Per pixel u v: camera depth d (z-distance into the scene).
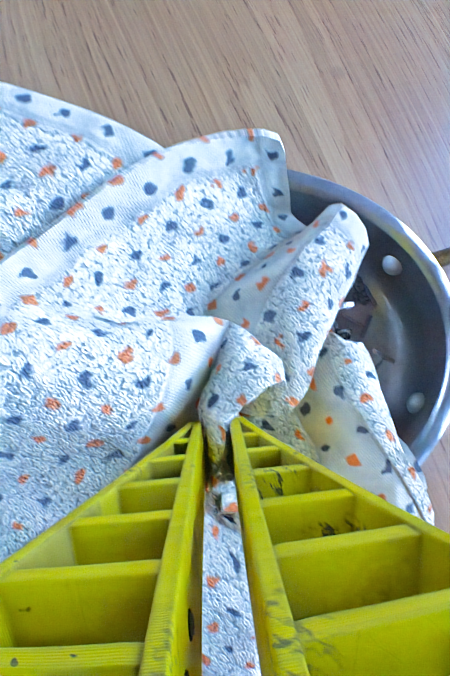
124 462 0.115
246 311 0.127
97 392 0.098
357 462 0.126
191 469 0.078
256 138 0.119
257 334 0.127
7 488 0.099
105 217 0.108
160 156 0.109
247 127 0.169
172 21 0.165
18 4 0.149
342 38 0.184
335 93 0.180
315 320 0.122
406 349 0.169
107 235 0.110
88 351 0.096
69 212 0.102
